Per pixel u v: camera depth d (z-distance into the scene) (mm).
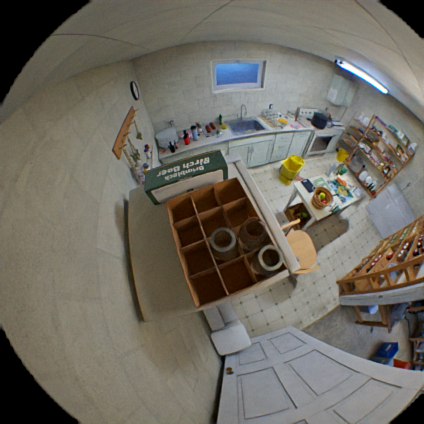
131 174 915
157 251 590
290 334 1401
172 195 682
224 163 652
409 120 1068
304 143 2771
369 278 1290
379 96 1450
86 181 407
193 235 623
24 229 94
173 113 1912
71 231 286
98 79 381
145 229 635
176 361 518
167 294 509
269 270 398
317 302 1846
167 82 1426
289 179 2672
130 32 120
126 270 554
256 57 1427
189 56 1186
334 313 1729
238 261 557
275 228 649
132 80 1009
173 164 655
